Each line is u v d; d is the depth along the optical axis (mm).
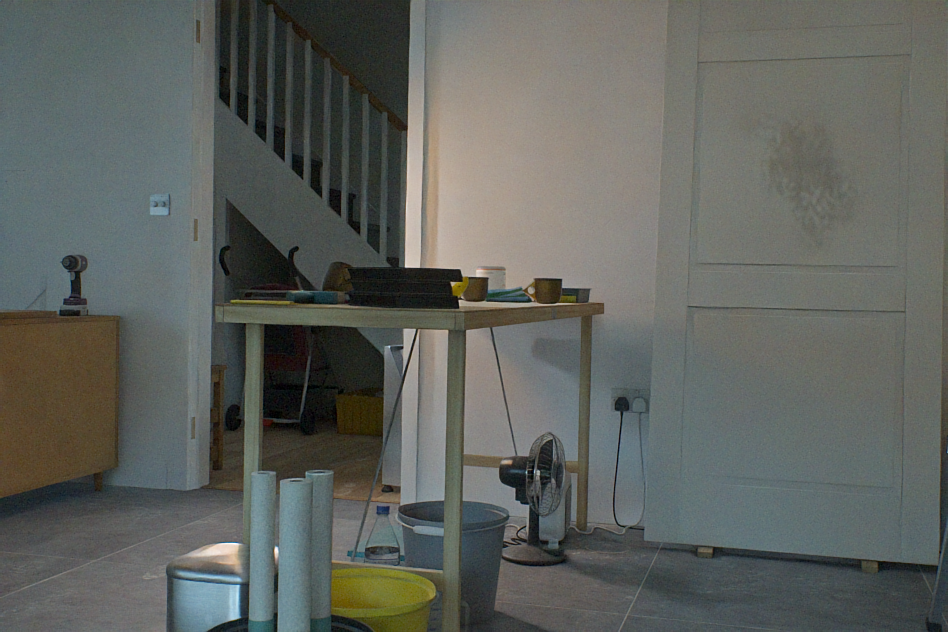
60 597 2932
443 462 4153
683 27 3792
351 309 2287
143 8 4450
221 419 4927
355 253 5942
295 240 6036
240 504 4189
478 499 4120
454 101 4105
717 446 3598
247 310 2351
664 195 3741
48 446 4020
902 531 3419
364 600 2254
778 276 3609
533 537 3451
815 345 3554
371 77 6792
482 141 4080
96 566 3252
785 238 3619
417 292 2342
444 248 4131
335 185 6841
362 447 5705
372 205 6812
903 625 2848
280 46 6952
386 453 4495
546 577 3232
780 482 3536
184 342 4423
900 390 3473
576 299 3662
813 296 3572
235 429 6233
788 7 3706
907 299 3495
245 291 6141
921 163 3532
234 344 6293
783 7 3710
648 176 3917
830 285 3562
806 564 3459
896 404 3471
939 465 3413
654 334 3694
